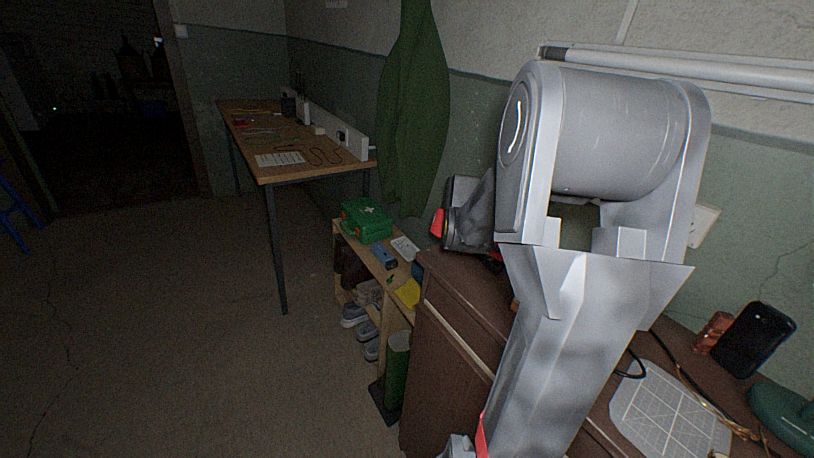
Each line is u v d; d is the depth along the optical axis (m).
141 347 1.340
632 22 0.581
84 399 1.139
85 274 1.657
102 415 1.102
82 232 1.953
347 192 1.953
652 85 0.136
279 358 1.372
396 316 1.218
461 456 0.227
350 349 1.455
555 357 0.140
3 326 1.347
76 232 1.946
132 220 2.125
